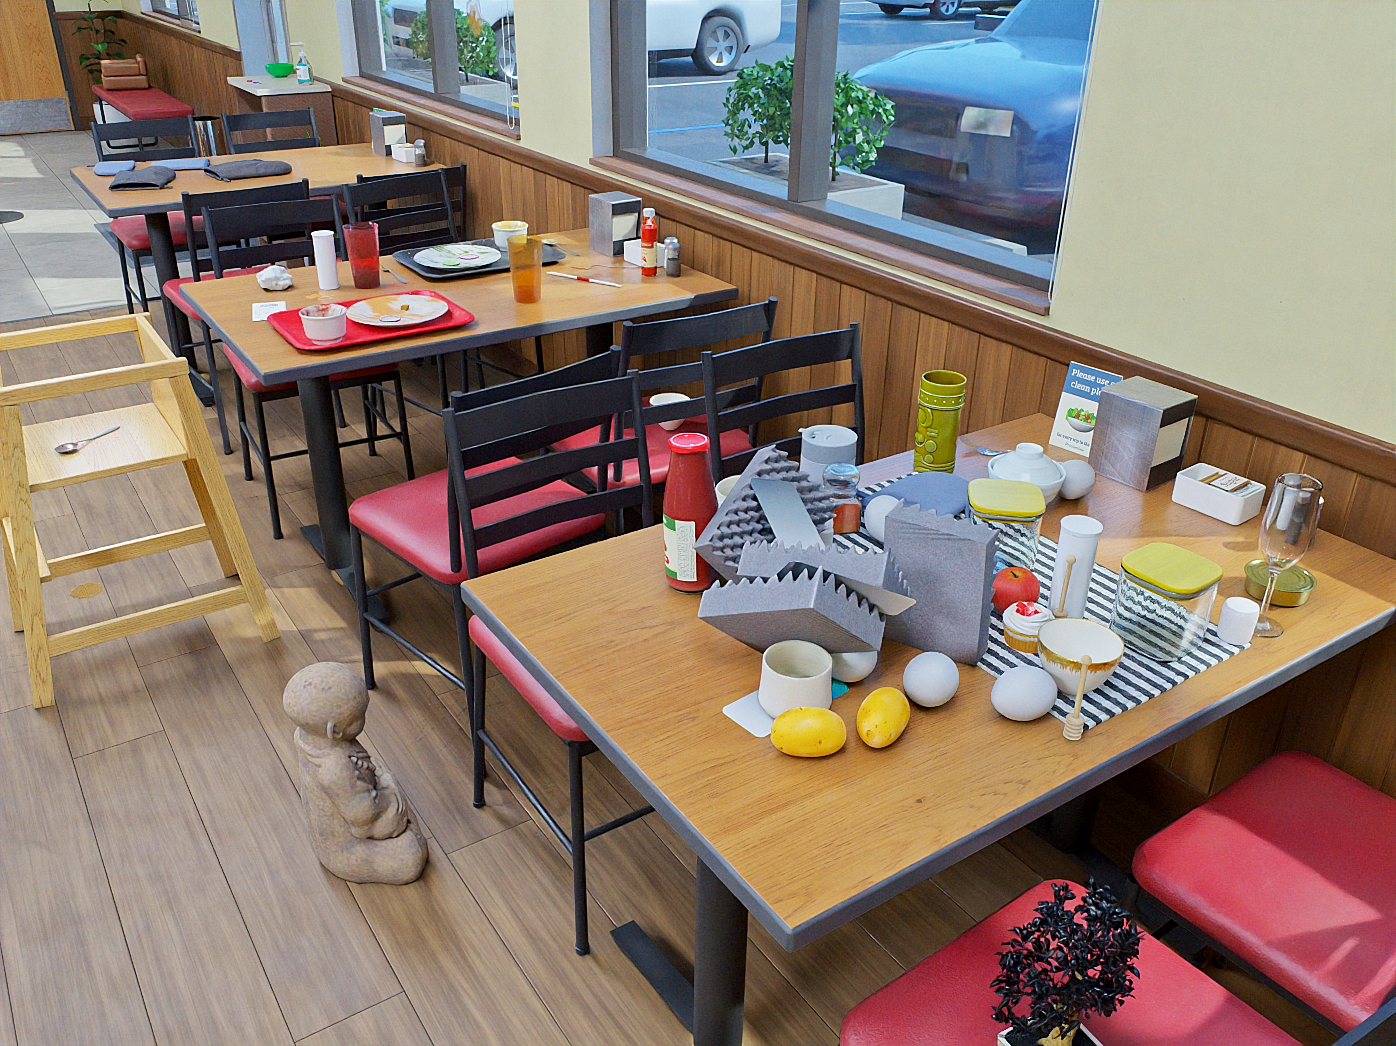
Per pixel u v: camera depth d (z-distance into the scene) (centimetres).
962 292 240.8
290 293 285.2
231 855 217.2
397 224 370.2
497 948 198.4
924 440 193.1
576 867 189.2
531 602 158.0
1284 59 174.3
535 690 185.2
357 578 250.6
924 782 125.9
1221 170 187.0
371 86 494.8
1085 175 208.7
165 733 249.3
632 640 150.0
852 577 131.4
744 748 130.7
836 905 110.2
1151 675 143.7
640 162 345.8
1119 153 201.8
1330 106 170.5
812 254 275.4
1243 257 187.5
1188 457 204.8
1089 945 110.0
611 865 216.1
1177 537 177.2
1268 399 190.0
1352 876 149.4
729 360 223.0
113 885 210.1
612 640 149.9
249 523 335.4
